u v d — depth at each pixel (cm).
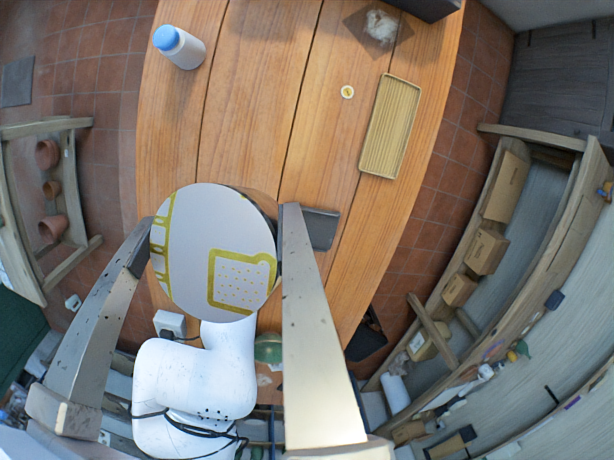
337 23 30.9
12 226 51.1
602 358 45.6
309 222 45.9
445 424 143.9
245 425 176.2
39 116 86.8
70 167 93.4
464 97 119.9
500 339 95.9
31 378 258.8
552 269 74.5
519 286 91.1
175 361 22.0
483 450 93.5
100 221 130.8
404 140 41.0
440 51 33.5
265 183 42.7
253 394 23.7
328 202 45.7
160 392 19.1
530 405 79.6
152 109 33.7
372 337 137.7
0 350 82.3
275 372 71.6
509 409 93.8
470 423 119.8
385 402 227.9
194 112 35.4
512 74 107.7
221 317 8.7
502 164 114.5
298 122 38.5
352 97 37.3
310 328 5.4
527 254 122.9
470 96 119.6
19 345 113.5
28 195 108.7
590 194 58.6
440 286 161.1
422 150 42.7
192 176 40.4
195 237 8.4
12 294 117.4
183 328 54.7
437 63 34.7
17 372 98.5
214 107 35.5
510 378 105.7
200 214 8.2
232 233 8.2
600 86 43.1
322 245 48.5
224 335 28.9
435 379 181.6
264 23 29.9
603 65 36.7
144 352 21.2
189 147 38.0
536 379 85.0
